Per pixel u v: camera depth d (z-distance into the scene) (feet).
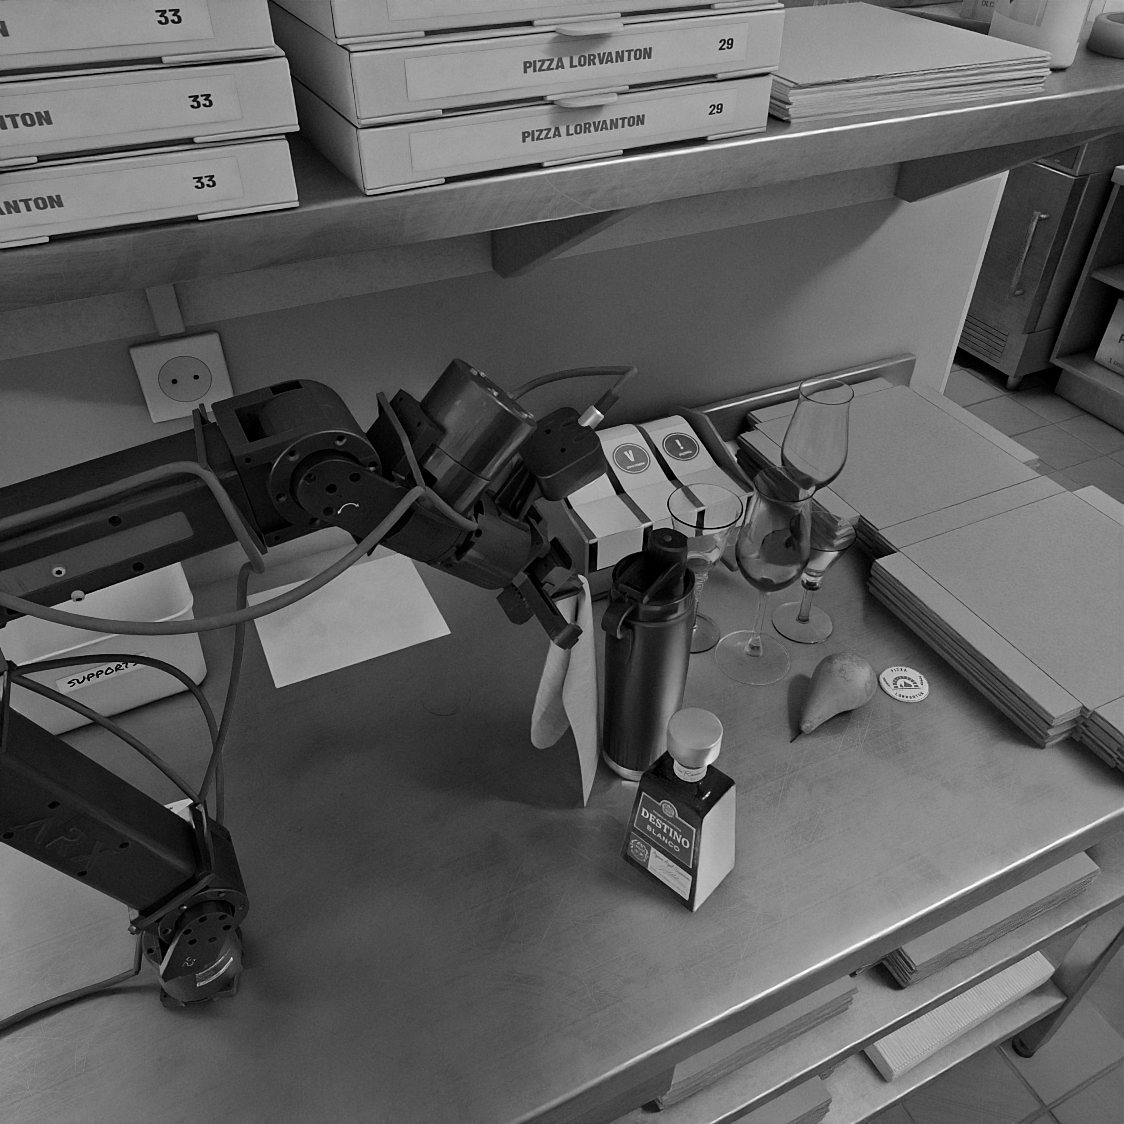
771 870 2.627
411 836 2.706
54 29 1.482
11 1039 2.266
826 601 3.490
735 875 2.614
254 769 2.886
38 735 1.804
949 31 2.665
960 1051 4.405
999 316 10.143
